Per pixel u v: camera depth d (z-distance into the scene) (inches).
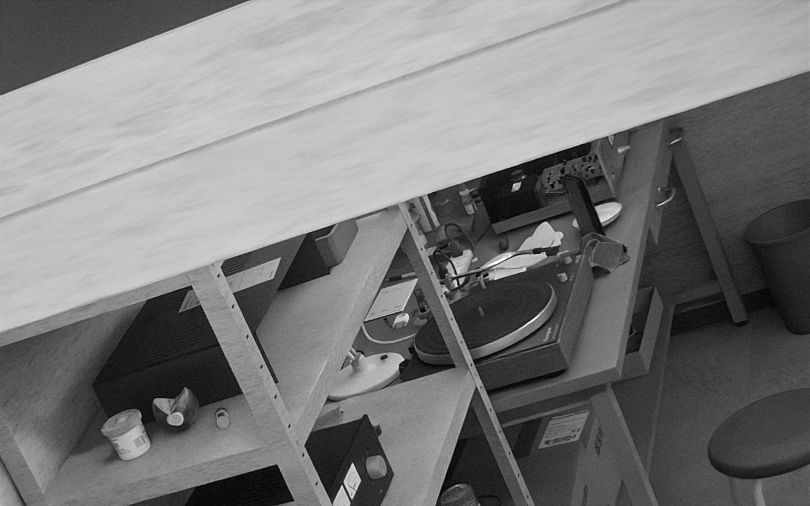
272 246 133.45
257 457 112.36
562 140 24.80
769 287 207.11
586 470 167.95
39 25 25.97
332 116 25.38
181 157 26.16
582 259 159.16
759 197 211.54
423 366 152.10
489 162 25.16
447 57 25.01
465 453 182.67
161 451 117.65
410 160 25.39
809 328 205.80
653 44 23.99
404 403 144.72
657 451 196.80
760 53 23.73
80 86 26.35
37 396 123.07
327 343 122.70
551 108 24.65
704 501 183.58
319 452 129.39
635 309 213.43
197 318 125.95
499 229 180.76
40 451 121.49
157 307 131.69
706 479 187.27
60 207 26.85
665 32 23.89
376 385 159.42
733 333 214.41
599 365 146.34
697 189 209.47
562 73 24.42
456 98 24.89
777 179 210.19
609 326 152.17
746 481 183.61
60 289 27.41
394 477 133.77
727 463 151.87
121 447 118.21
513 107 24.76
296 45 25.41
